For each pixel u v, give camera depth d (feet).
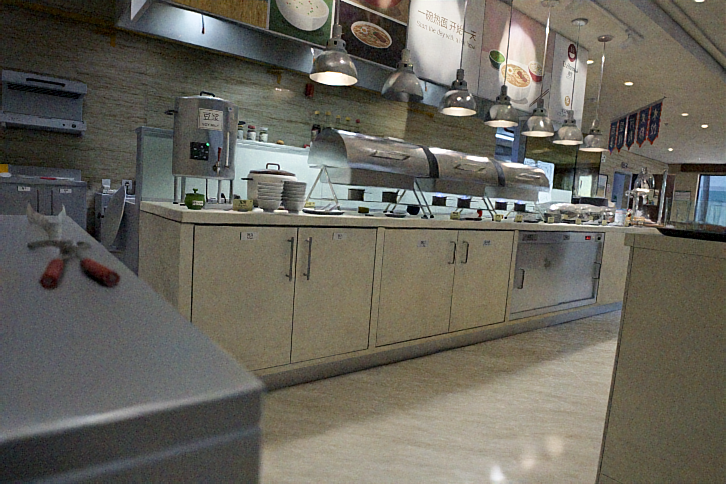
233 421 0.635
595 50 15.616
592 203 18.290
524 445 5.869
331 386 7.297
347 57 8.038
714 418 3.716
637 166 40.899
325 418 6.232
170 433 0.581
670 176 37.616
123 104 13.604
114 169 13.688
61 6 12.282
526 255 10.765
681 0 12.378
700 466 3.790
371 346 8.005
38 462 0.490
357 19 9.595
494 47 12.485
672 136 30.422
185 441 0.595
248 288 6.406
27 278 1.185
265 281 6.558
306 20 8.865
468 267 9.416
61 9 12.293
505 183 10.627
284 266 6.720
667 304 4.013
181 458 0.594
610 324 12.698
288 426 5.939
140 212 7.528
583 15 12.883
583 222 12.790
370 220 7.623
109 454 0.536
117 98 13.480
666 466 4.002
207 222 5.926
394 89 8.979
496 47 12.539
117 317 0.917
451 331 9.342
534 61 13.736
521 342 10.425
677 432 3.938
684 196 44.533
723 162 40.815
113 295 1.086
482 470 5.247
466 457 5.503
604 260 13.411
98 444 0.527
